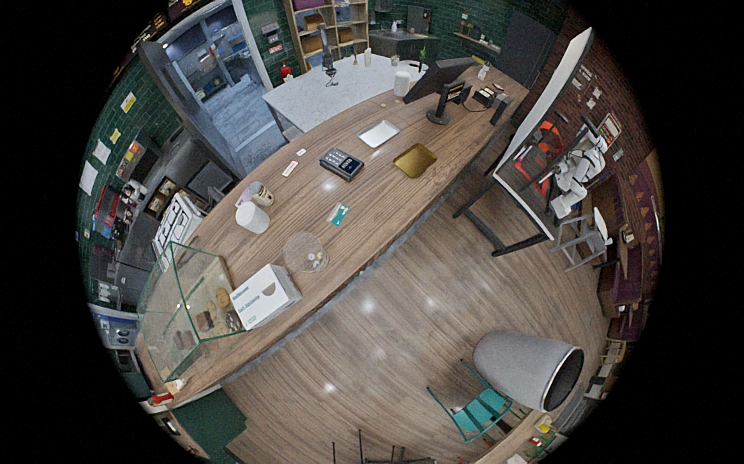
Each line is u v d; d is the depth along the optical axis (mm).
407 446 689
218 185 1608
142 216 767
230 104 2727
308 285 531
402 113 835
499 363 720
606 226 790
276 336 461
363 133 767
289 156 734
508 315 1205
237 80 3224
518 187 840
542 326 1086
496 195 1681
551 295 1205
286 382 1023
